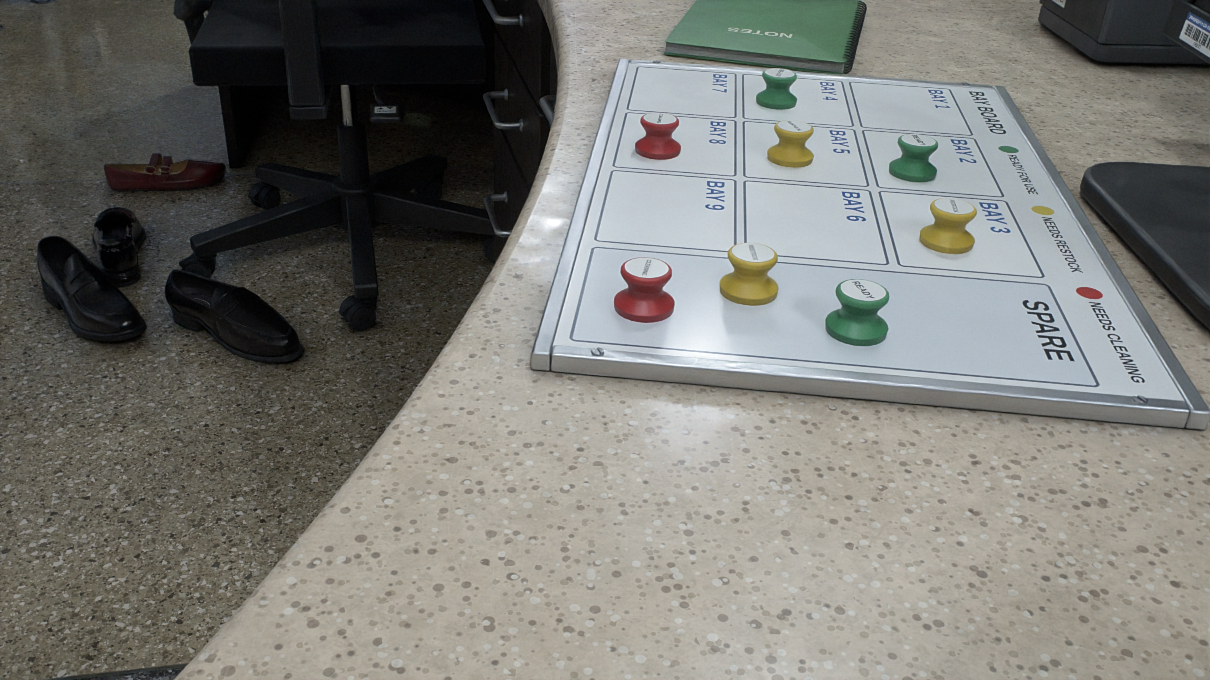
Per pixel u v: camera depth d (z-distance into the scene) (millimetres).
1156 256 617
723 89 840
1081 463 472
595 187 673
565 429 477
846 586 402
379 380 1878
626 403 496
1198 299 575
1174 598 404
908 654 376
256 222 2120
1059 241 636
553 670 363
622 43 963
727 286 562
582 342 521
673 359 509
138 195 2461
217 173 2517
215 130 2808
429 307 2094
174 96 3004
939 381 503
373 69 1852
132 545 1512
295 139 2778
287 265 2212
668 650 373
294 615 379
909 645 379
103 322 1908
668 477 452
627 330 532
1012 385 504
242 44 1819
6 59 3207
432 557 406
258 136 2785
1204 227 645
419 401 491
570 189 693
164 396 1812
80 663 1335
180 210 2406
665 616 386
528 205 674
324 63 1834
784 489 449
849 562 413
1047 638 385
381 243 2311
